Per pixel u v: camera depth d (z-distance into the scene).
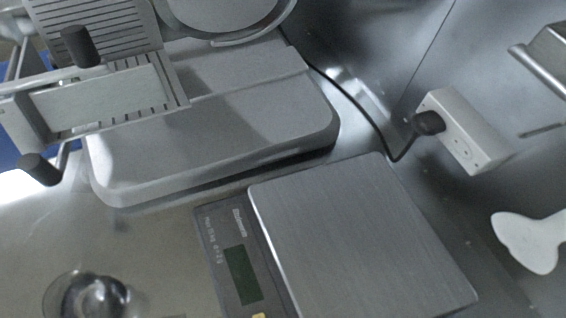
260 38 0.951
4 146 0.877
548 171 0.530
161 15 0.858
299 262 0.636
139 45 0.871
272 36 0.953
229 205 0.745
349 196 0.699
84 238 0.756
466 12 0.557
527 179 0.571
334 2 0.913
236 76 0.864
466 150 0.604
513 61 0.515
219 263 0.684
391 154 0.818
